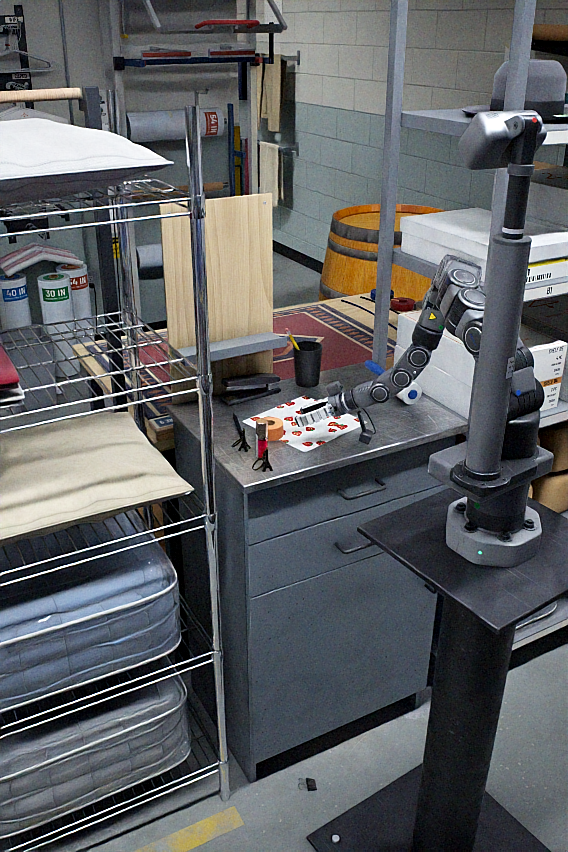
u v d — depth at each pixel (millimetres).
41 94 1673
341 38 5185
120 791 1804
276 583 1737
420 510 1487
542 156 3931
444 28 4328
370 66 4983
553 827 1895
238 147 4635
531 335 1937
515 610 1233
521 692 2290
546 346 1872
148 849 1847
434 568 1329
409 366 1581
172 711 1788
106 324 1759
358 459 1677
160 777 1869
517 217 1042
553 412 1943
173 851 1843
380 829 1882
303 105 5779
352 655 1969
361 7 4926
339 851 1830
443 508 1493
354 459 1671
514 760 2075
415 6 4491
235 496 1652
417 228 1906
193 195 1292
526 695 2280
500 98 1717
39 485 1477
